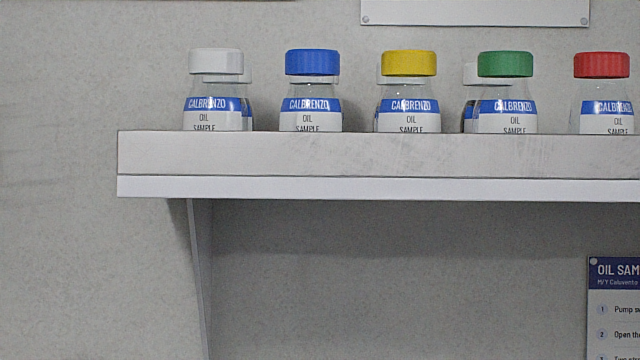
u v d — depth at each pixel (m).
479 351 1.184
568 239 1.183
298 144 0.937
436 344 1.185
